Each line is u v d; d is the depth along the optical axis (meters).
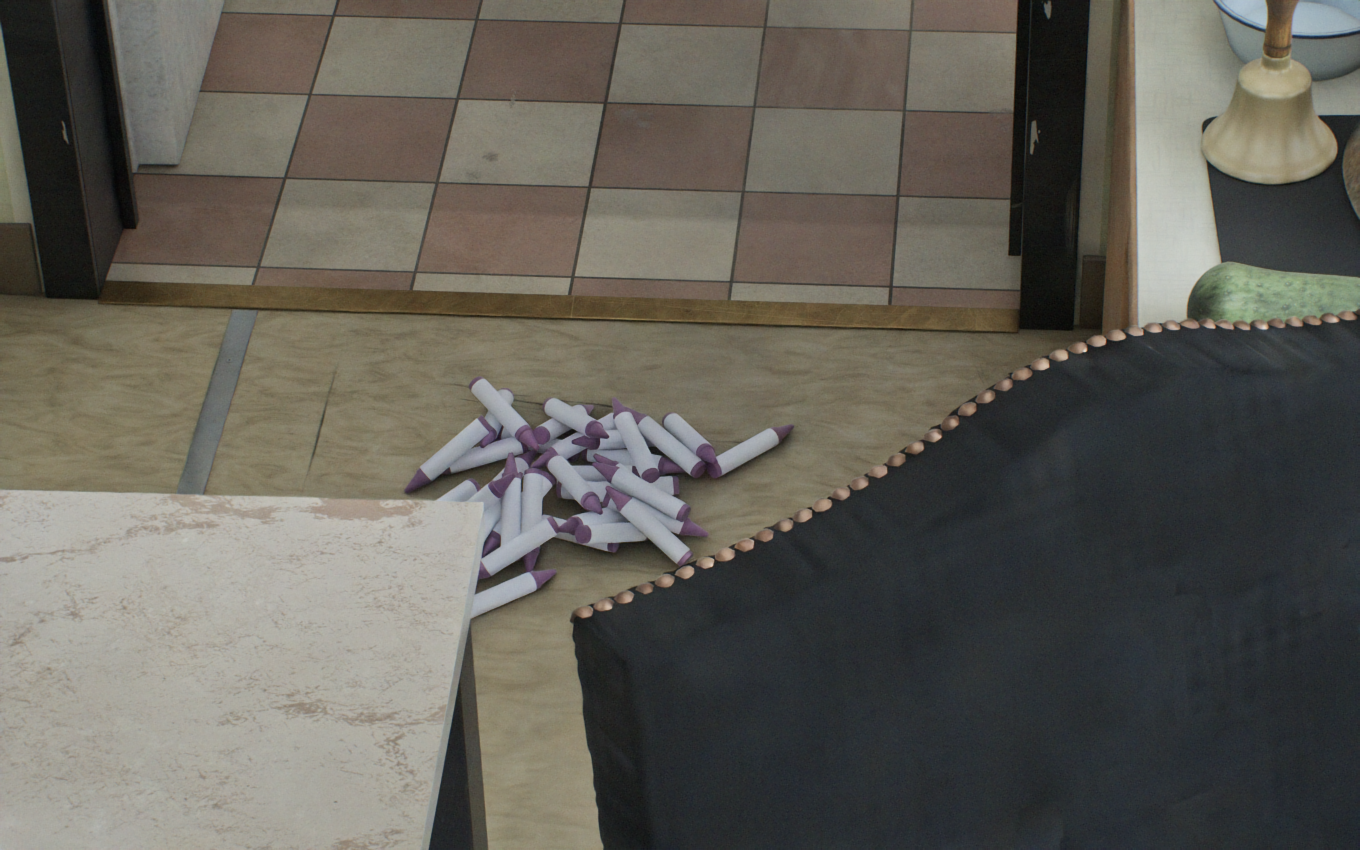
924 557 1.657
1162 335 1.728
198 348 3.467
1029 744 1.721
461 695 1.955
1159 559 1.714
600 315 3.487
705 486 3.289
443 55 3.853
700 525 3.246
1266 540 1.740
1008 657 1.695
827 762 1.670
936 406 3.370
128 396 3.412
